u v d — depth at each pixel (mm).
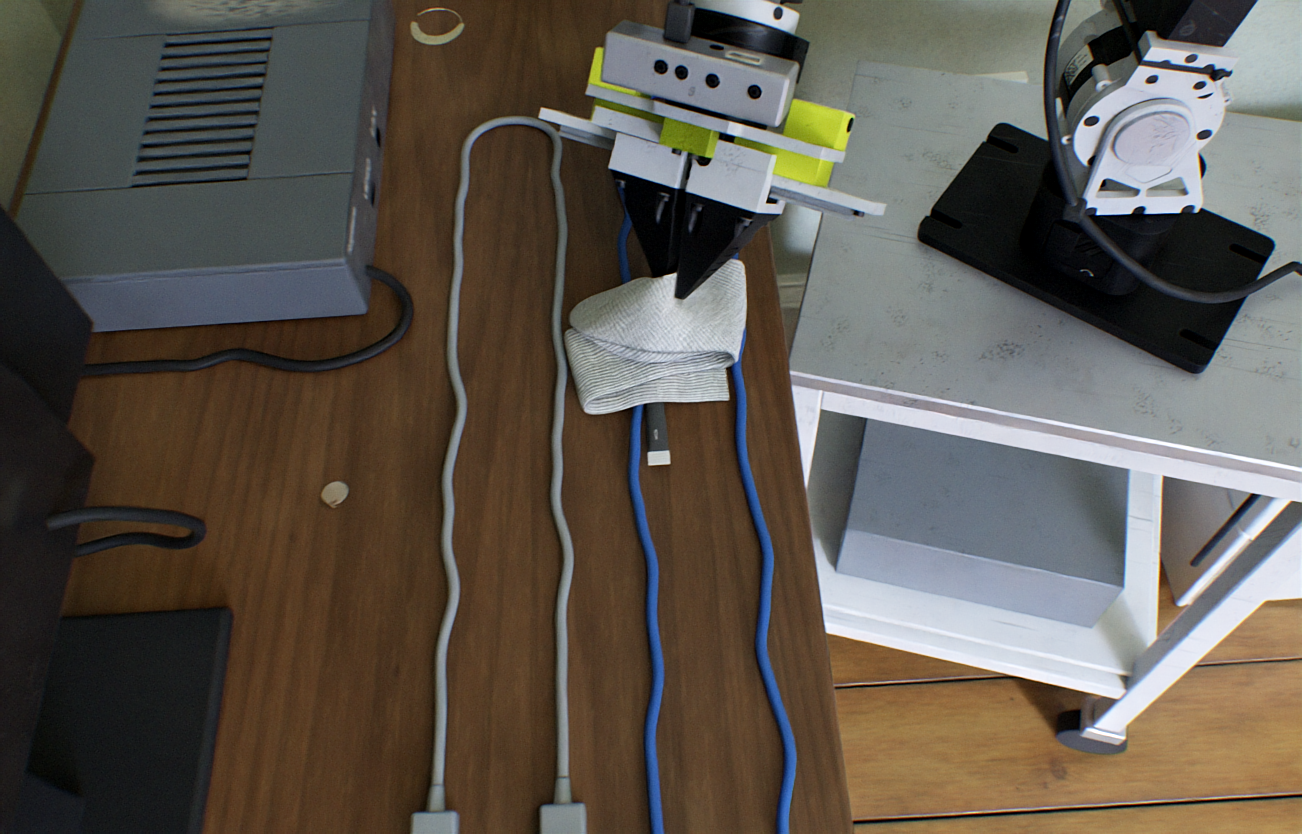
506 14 844
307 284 672
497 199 750
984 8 1038
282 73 737
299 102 723
